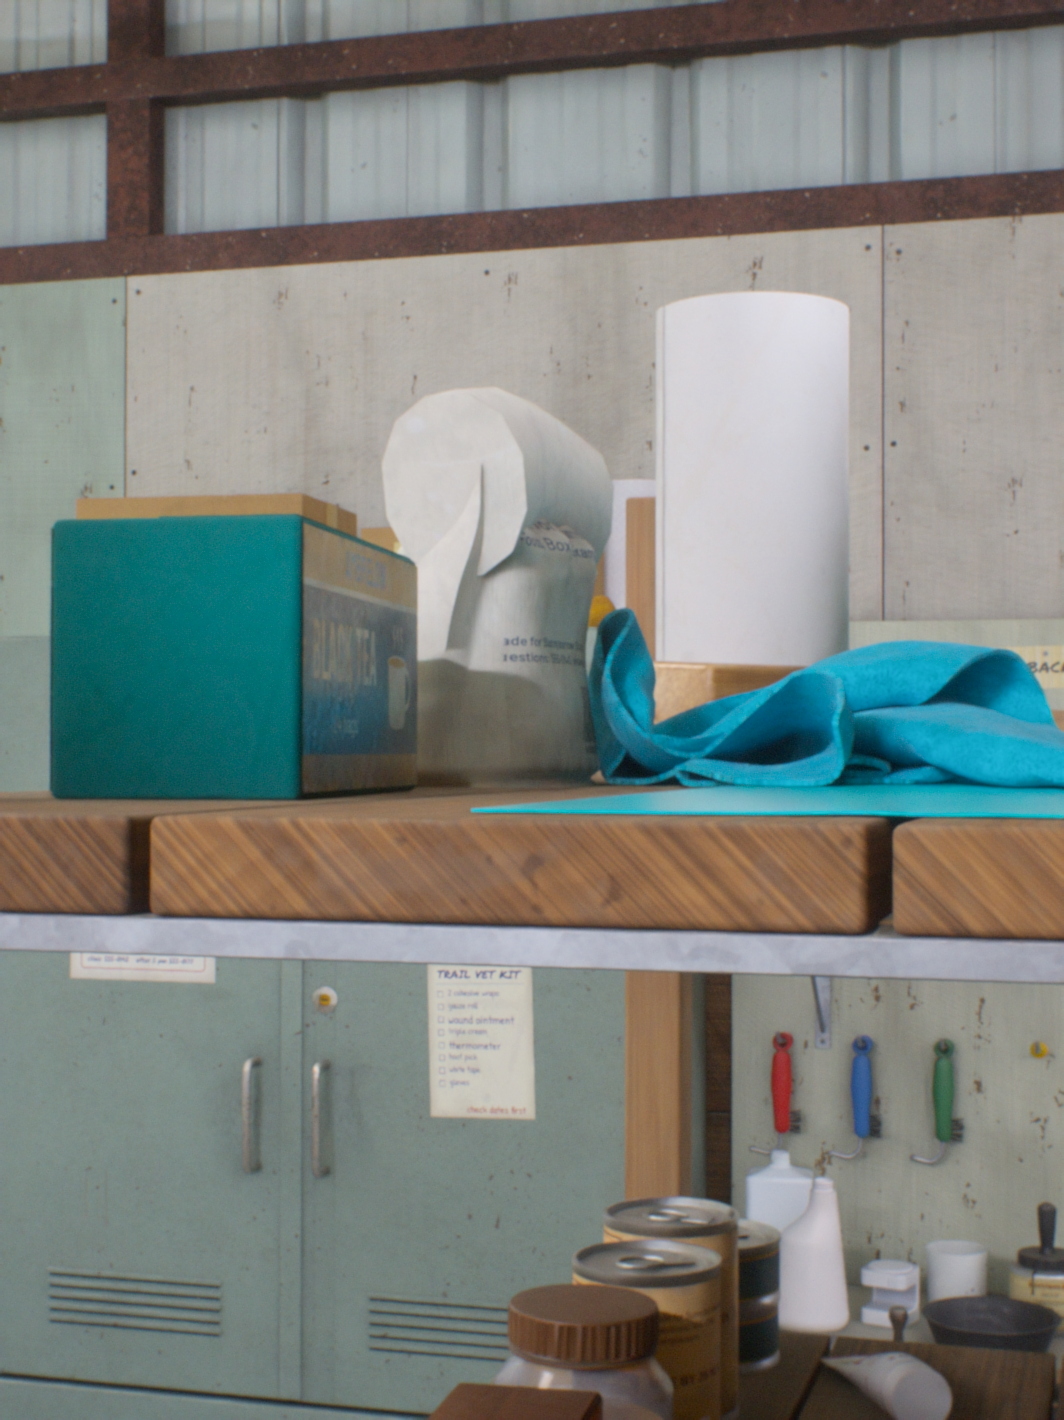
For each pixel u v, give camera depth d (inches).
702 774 26.65
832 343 47.65
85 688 20.03
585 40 122.94
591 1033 102.17
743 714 27.06
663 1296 39.98
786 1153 112.98
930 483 116.86
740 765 27.28
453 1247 103.94
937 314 116.93
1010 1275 108.13
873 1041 116.39
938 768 26.36
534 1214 102.80
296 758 19.68
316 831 14.82
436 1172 104.26
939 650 28.40
